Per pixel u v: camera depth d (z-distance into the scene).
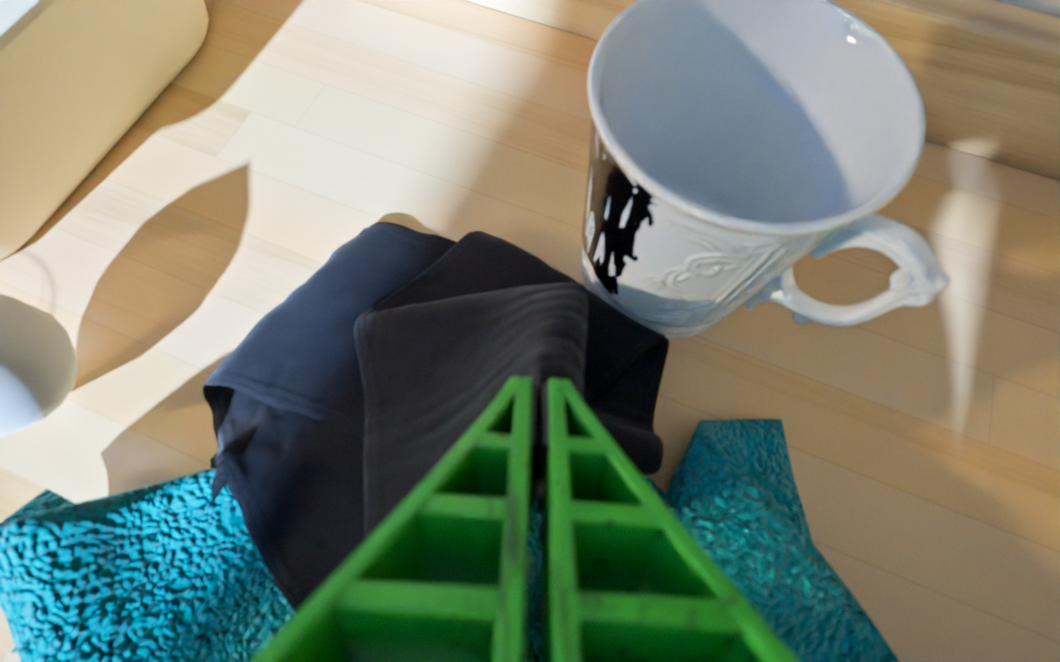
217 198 0.216
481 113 0.235
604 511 0.068
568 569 0.060
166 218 0.212
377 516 0.135
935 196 0.221
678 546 0.064
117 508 0.148
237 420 0.176
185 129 0.230
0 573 0.131
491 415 0.085
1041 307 0.202
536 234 0.212
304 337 0.183
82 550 0.141
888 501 0.175
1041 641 0.160
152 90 0.228
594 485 0.083
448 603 0.056
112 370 0.188
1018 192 0.222
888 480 0.177
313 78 0.242
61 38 0.183
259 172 0.221
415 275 0.199
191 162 0.223
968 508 0.174
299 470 0.167
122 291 0.200
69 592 0.137
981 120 0.218
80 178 0.214
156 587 0.152
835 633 0.132
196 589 0.155
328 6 0.260
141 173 0.221
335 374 0.182
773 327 0.198
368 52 0.248
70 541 0.139
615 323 0.177
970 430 0.184
